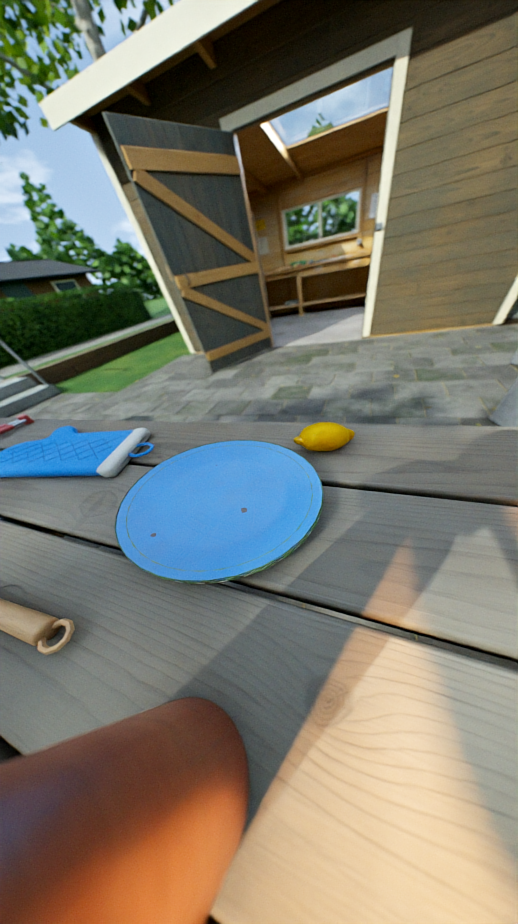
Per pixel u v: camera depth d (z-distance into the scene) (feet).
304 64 5.299
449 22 4.577
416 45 4.825
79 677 0.567
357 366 7.390
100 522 0.957
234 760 0.389
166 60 5.589
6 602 0.708
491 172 5.774
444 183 6.065
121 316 20.823
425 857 0.335
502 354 6.355
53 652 0.618
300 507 0.773
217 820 0.297
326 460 1.020
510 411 3.887
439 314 8.256
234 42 5.311
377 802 0.375
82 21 8.936
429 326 8.615
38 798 0.188
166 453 1.279
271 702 0.480
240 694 0.497
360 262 12.797
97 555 0.834
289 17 4.937
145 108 6.377
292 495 0.836
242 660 0.540
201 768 0.319
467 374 5.826
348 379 6.761
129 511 0.880
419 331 8.847
